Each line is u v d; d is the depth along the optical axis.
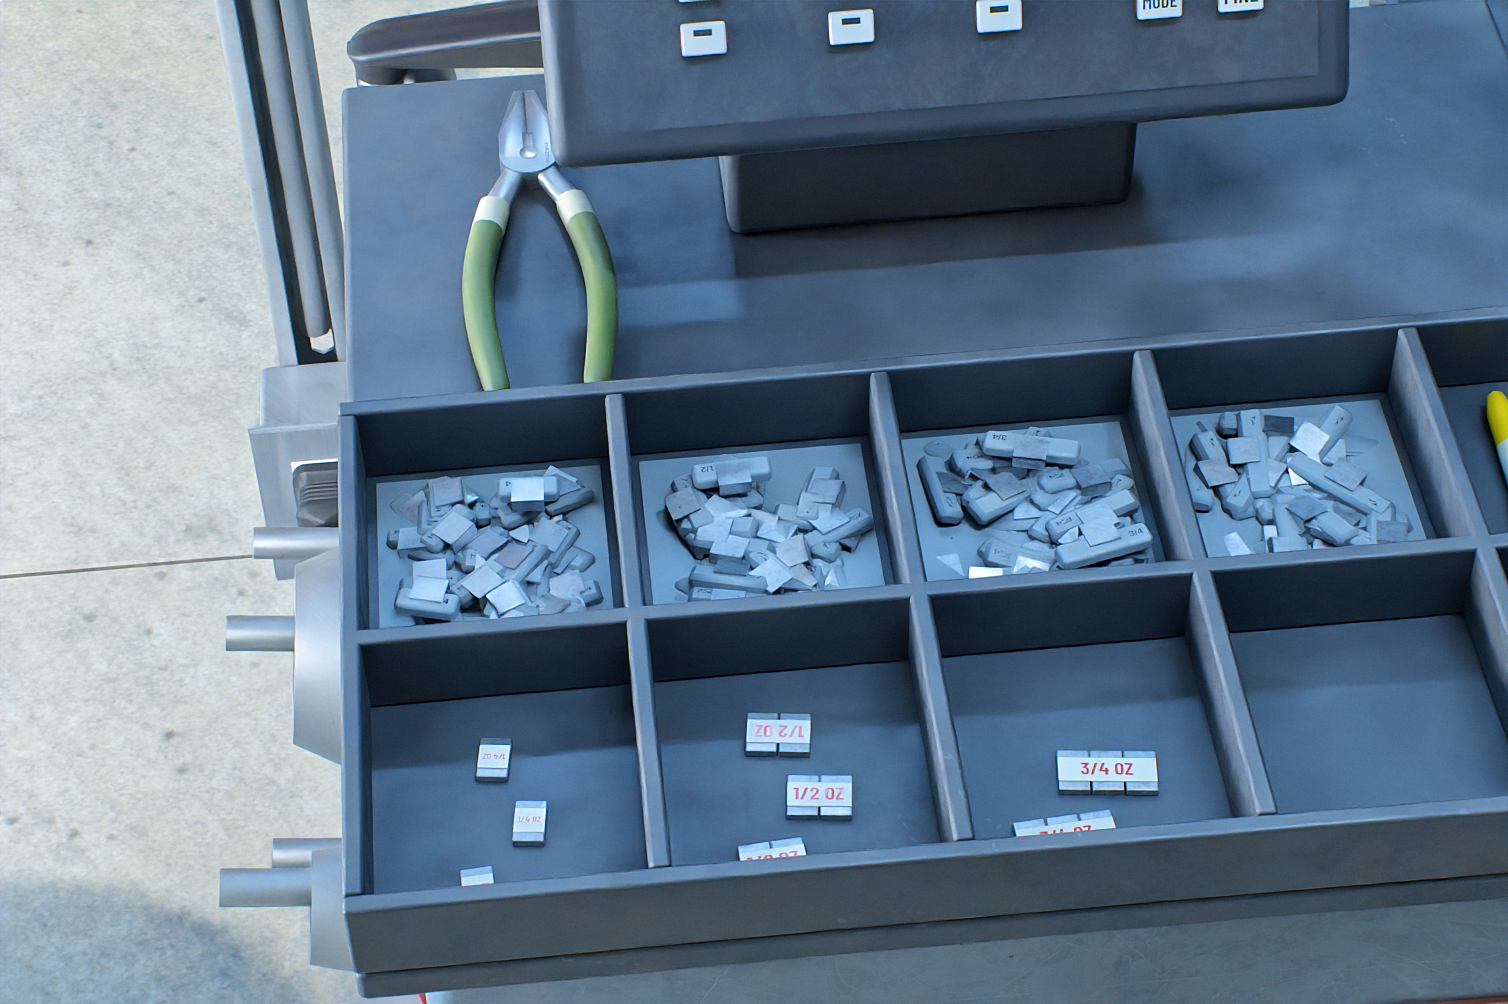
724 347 1.359
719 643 1.215
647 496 1.297
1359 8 1.508
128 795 2.301
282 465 1.696
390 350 1.363
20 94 2.861
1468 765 1.191
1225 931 1.218
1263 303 1.369
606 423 1.300
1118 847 1.124
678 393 1.291
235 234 2.724
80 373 2.609
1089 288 1.378
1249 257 1.389
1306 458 1.288
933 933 1.151
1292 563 1.213
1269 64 1.306
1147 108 1.309
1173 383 1.313
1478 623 1.221
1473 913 1.223
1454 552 1.216
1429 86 1.466
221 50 2.899
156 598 2.434
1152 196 1.419
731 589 1.250
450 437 1.297
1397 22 1.499
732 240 1.406
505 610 1.242
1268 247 1.393
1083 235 1.402
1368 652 1.230
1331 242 1.394
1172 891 1.145
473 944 1.130
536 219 1.420
